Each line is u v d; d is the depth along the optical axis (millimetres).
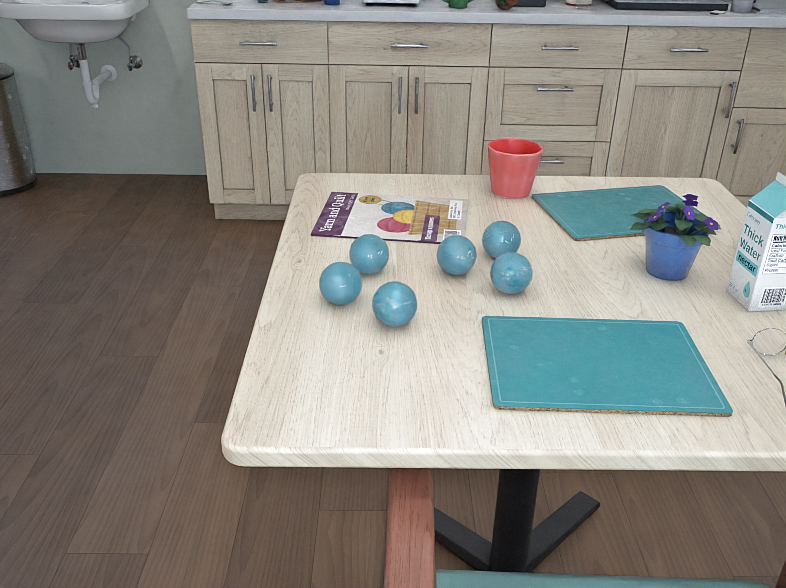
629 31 2817
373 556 1677
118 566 1643
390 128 2998
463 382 983
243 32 2814
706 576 1643
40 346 2381
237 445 870
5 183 3419
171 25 3377
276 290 1188
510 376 986
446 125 2993
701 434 900
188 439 2008
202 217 3267
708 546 1717
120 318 2534
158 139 3627
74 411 2103
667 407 934
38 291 2684
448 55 2857
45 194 3465
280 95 2939
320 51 2848
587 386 969
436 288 1201
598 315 1136
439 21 2774
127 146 3643
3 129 3328
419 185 1589
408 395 957
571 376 988
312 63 2869
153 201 3413
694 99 2947
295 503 1813
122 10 2944
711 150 3039
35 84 3499
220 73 2886
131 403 2138
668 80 2905
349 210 1456
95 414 2093
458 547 1652
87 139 3626
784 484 1895
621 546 1713
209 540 1710
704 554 1696
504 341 1058
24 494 1825
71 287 2713
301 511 1790
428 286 1207
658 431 903
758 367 1023
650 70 2887
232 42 2831
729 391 975
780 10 2849
